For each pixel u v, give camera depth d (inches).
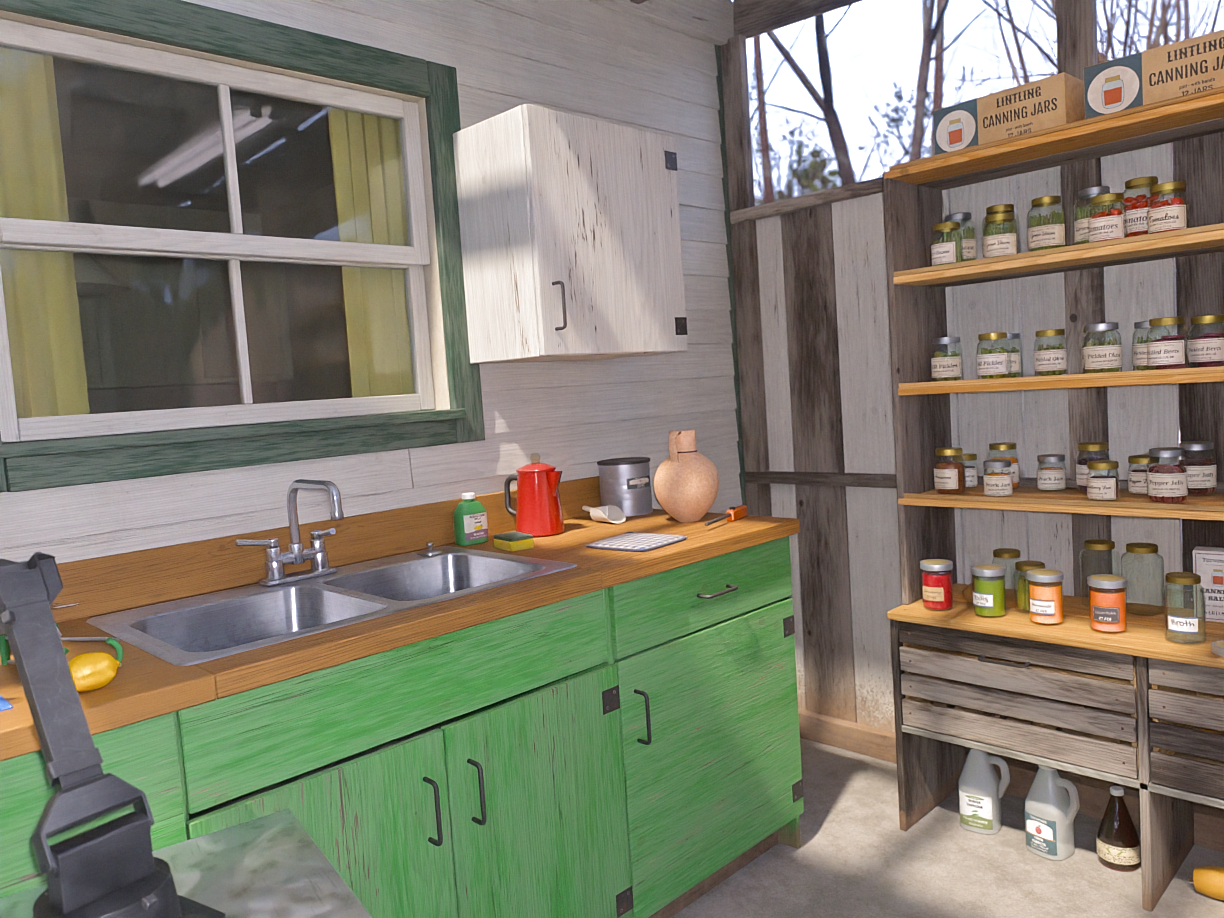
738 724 86.87
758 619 89.11
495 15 96.80
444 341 92.76
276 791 54.70
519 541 84.60
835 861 92.59
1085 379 82.92
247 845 45.58
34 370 72.59
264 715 54.85
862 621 117.63
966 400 105.00
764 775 89.88
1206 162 86.20
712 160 122.61
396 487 88.15
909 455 97.79
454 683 64.62
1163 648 78.04
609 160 91.50
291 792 55.29
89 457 68.85
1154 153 89.14
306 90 83.33
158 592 71.90
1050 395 98.33
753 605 88.52
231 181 78.66
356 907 39.31
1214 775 76.19
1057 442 98.28
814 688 124.00
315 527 81.25
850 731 118.77
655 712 78.54
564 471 103.96
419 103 91.70
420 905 61.80
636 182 94.30
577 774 72.06
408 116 90.96
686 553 80.02
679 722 80.78
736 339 125.63
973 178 97.45
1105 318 93.70
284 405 83.26
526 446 99.88
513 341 88.39
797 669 125.66
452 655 64.50
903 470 96.85
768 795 90.36
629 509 102.16
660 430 115.40
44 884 46.05
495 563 81.40
